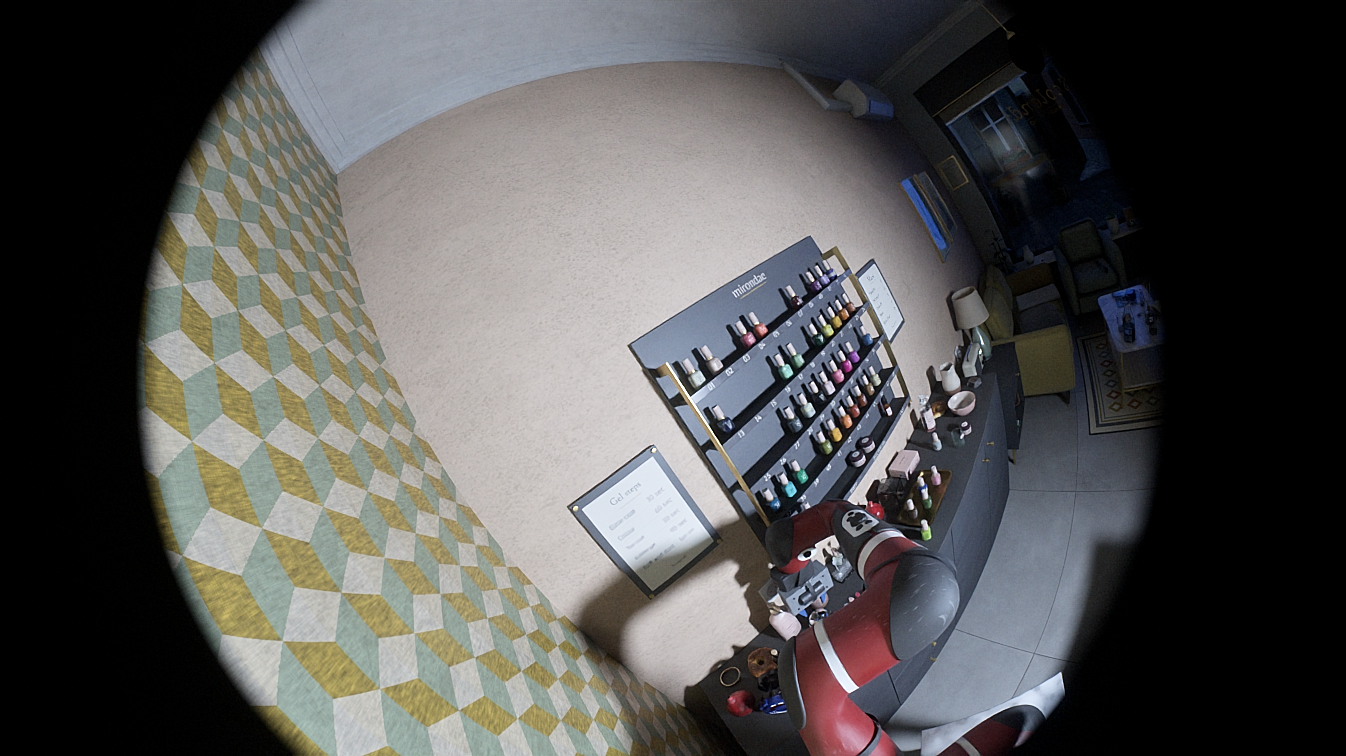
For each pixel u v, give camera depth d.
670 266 0.788
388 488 0.341
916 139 1.876
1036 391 0.975
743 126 0.980
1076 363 0.798
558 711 0.280
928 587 0.185
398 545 0.286
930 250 1.365
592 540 0.647
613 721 0.347
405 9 0.234
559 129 0.752
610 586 0.641
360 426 0.347
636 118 0.836
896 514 0.775
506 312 0.657
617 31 0.734
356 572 0.187
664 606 0.668
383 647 0.149
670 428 0.733
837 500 0.559
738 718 0.471
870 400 0.860
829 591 0.712
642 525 0.666
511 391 0.641
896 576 0.226
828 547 0.833
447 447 0.583
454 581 0.348
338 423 0.293
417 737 0.091
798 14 0.810
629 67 0.876
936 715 0.358
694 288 0.799
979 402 0.807
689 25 0.810
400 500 0.354
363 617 0.154
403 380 0.568
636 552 0.653
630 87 0.856
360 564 0.200
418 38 0.357
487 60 0.600
